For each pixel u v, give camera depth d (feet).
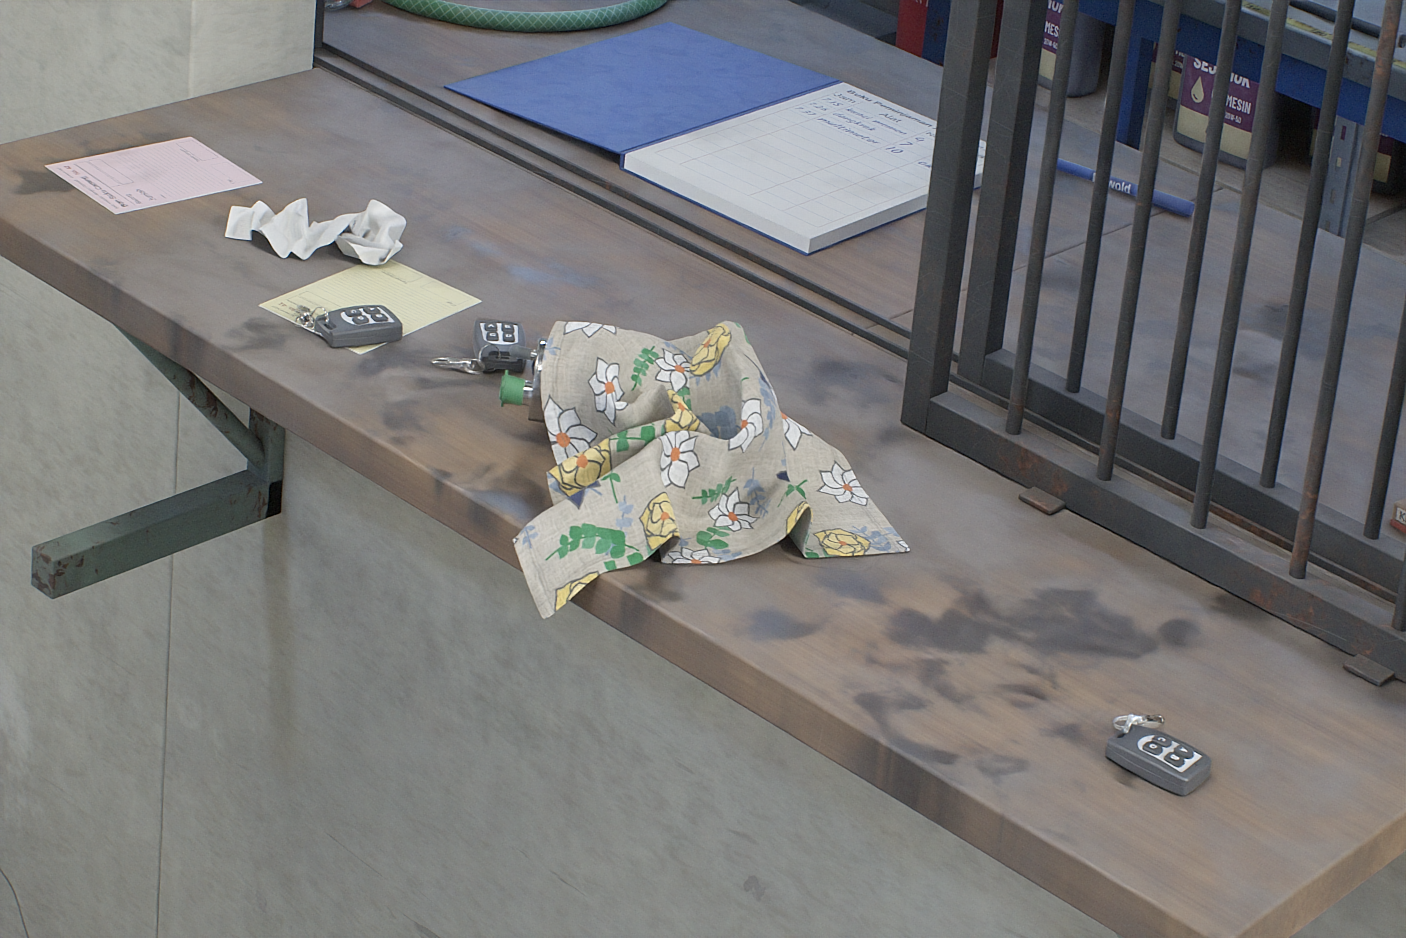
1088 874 6.113
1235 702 6.752
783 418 7.370
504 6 10.135
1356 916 6.891
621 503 6.982
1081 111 19.856
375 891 9.178
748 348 7.478
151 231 8.163
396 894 9.116
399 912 9.122
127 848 9.981
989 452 7.586
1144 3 13.341
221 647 9.453
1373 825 6.381
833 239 8.713
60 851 10.238
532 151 9.028
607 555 6.902
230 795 9.563
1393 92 12.515
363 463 7.337
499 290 8.138
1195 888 6.081
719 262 8.479
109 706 9.900
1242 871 6.159
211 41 9.062
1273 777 6.495
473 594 8.644
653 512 6.933
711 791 8.165
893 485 7.451
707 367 7.307
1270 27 6.867
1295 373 8.381
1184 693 6.756
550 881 8.654
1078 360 7.793
